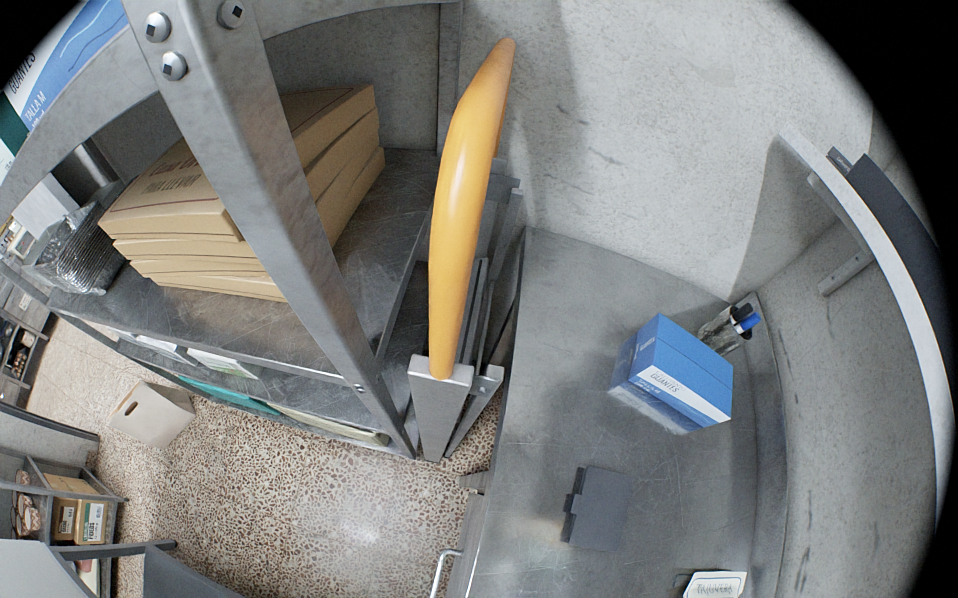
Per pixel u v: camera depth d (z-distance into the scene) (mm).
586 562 355
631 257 563
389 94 352
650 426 421
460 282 141
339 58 285
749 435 412
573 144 374
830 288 227
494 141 100
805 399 306
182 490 1144
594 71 241
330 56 281
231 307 323
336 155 277
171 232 209
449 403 338
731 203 326
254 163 72
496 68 117
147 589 761
